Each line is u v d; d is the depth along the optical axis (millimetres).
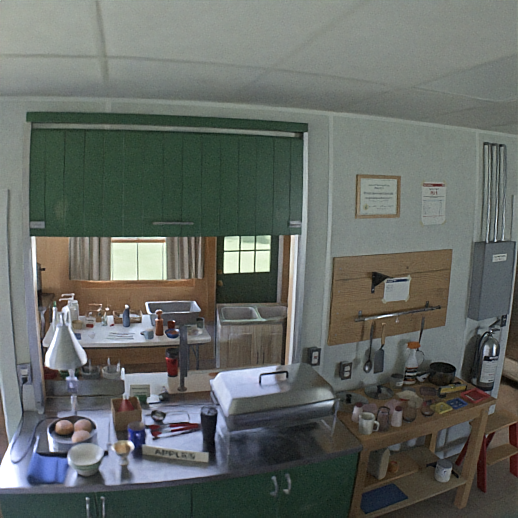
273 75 1517
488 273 2423
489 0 737
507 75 1261
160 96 1932
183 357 2205
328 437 1712
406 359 2394
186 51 1248
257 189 2062
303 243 2125
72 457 1435
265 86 1699
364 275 2264
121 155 1902
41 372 1942
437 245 2416
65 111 1882
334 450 1605
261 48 1205
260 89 1758
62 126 1881
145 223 1937
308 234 2192
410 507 2084
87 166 1866
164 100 1989
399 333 2345
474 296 2461
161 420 1834
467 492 2000
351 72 1416
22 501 1304
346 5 860
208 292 4626
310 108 2155
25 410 1858
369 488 2048
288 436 1739
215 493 1492
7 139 1819
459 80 1399
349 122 2235
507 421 2265
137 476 1427
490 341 2402
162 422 1854
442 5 798
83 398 2032
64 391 2035
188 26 1034
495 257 2435
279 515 1570
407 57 1190
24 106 1833
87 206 1871
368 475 2151
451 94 1616
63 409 1894
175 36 1111
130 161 1912
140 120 1912
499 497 2027
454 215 2445
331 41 1108
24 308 1856
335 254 2236
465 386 2124
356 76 1465
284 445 1666
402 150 2328
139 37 1114
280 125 2076
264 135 2091
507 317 2606
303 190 2116
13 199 1835
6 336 1820
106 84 1659
